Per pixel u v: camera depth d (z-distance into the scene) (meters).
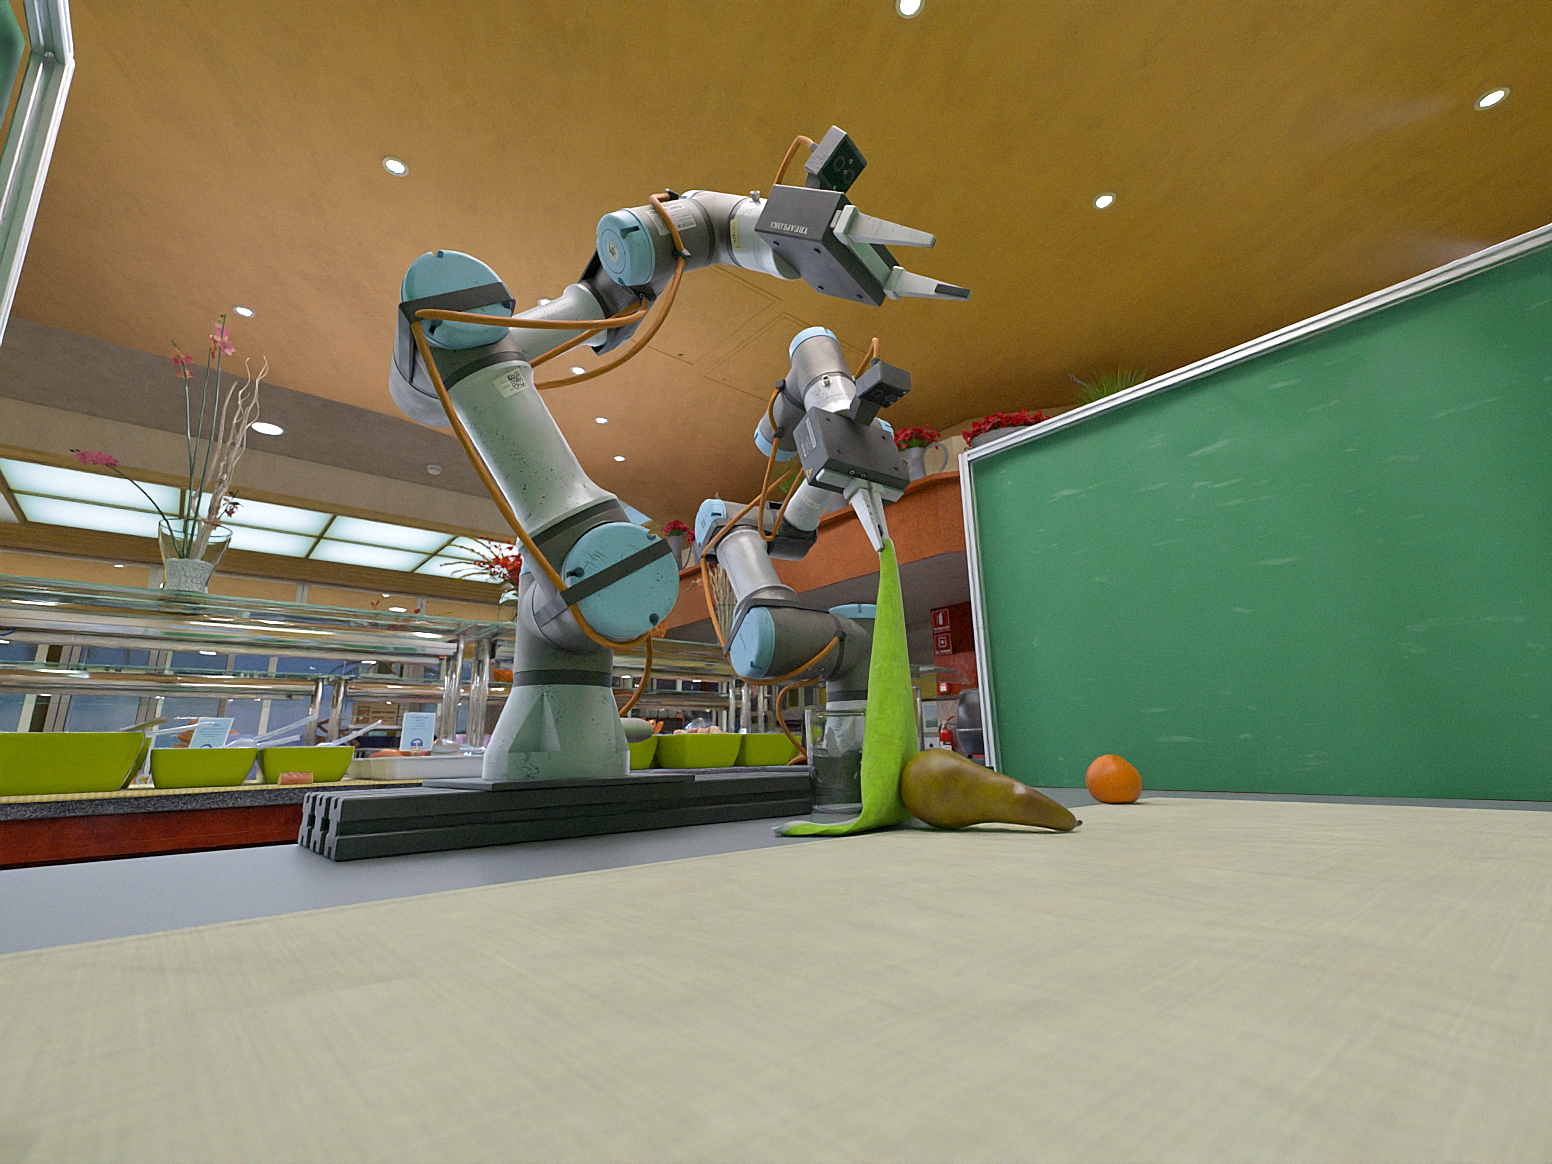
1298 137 2.354
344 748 1.831
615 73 2.076
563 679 0.624
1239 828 0.536
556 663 0.626
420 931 0.263
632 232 0.625
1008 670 1.275
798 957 0.217
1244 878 0.334
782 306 3.155
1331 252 2.904
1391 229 2.787
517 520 0.504
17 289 2.974
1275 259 2.935
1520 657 0.795
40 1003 0.196
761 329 3.315
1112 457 1.182
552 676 0.623
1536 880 0.323
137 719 6.625
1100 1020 0.163
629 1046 0.154
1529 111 2.293
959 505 3.514
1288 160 2.444
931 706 10.406
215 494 2.296
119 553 6.600
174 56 2.017
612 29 1.953
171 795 1.491
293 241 2.717
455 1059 0.150
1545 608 0.783
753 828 0.610
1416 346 0.900
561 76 2.082
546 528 0.534
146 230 2.656
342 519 6.196
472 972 0.210
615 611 0.527
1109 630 1.142
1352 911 0.266
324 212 2.578
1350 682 0.895
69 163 2.365
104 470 5.037
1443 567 0.855
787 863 0.403
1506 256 0.829
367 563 7.571
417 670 8.232
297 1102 0.133
